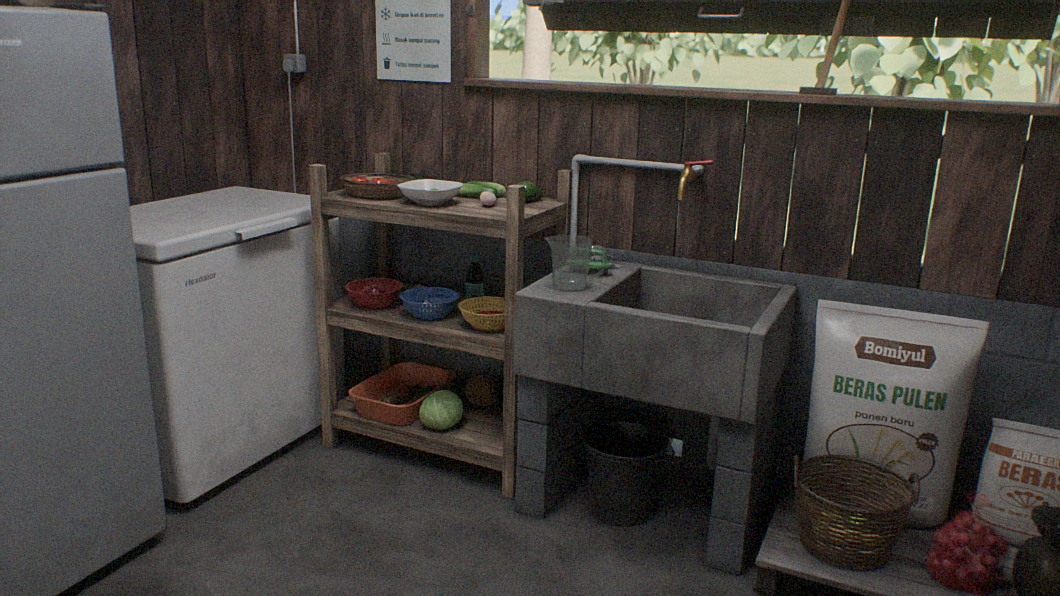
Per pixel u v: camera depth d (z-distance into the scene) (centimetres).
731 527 230.6
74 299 203.9
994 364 234.2
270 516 256.4
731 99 244.8
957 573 208.2
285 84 318.2
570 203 276.3
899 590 209.1
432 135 295.5
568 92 269.4
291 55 307.9
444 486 275.8
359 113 306.7
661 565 237.0
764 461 242.2
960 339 224.3
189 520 253.3
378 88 300.5
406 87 295.2
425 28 285.4
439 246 305.9
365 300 280.3
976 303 232.4
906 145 230.2
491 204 262.6
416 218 259.1
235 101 324.6
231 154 326.8
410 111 297.0
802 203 246.1
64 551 211.8
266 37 316.7
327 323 285.9
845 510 209.0
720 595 224.7
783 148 244.6
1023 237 223.5
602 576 231.5
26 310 193.3
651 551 243.3
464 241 300.6
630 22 306.5
